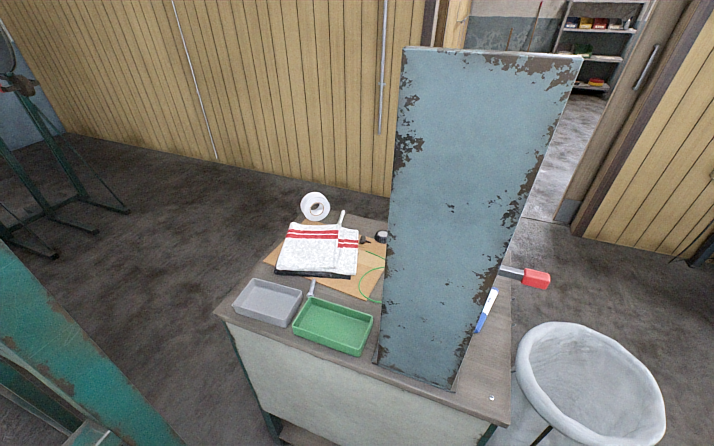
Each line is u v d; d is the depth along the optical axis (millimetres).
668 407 1295
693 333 1563
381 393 644
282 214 2365
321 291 755
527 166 295
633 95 1709
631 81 1679
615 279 1844
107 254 2029
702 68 1471
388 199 2520
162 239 2144
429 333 493
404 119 312
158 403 1316
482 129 291
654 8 1502
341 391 710
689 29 1410
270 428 1108
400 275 442
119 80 2884
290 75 2244
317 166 2622
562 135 3523
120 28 2547
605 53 4551
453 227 364
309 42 2062
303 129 2464
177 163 3026
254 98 2465
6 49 1712
